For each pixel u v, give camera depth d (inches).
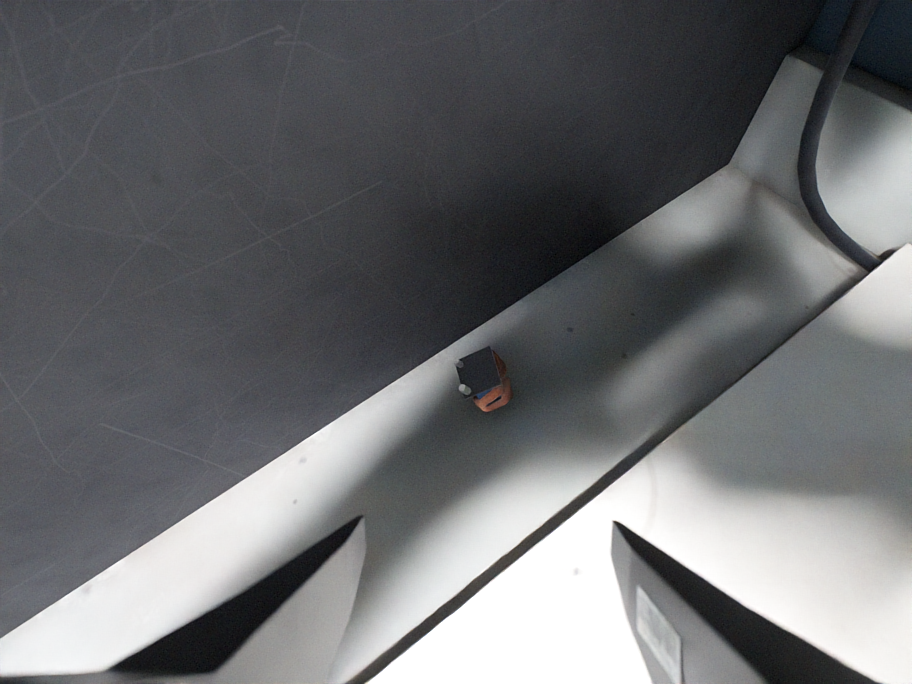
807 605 7.09
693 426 8.58
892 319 9.33
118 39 3.84
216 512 9.83
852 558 7.34
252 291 6.54
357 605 8.76
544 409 10.38
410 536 9.29
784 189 12.68
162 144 4.58
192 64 4.26
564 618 7.25
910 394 8.55
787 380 8.87
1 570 7.57
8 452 6.05
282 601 3.17
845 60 7.67
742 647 2.67
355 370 9.60
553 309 11.67
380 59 5.26
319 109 5.26
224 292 6.27
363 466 10.07
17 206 4.24
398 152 6.33
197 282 5.92
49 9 3.49
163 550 9.53
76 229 4.66
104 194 4.59
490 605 7.42
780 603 7.13
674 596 3.26
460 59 5.87
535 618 7.28
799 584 7.23
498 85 6.52
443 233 8.13
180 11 3.95
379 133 5.94
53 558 8.14
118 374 6.20
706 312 11.28
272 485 10.02
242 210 5.58
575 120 8.07
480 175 7.63
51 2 3.47
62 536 7.87
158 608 9.00
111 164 4.44
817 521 7.64
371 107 5.62
